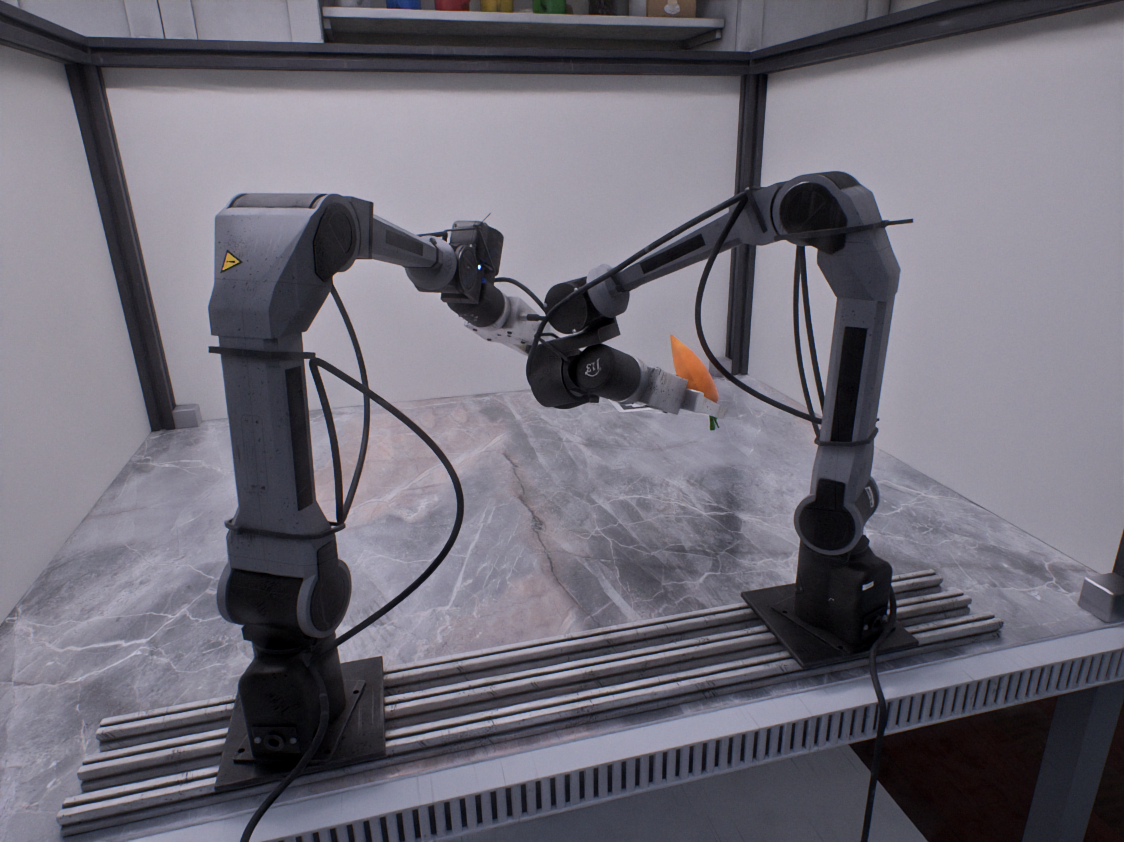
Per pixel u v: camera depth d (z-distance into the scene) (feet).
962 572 2.917
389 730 2.162
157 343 4.419
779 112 4.742
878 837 4.055
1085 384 2.864
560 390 2.712
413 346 4.929
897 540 3.160
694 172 5.044
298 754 1.933
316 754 1.949
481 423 4.604
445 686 2.236
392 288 4.770
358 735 2.027
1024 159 3.023
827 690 2.308
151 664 2.463
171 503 3.604
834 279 2.066
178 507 3.561
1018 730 5.799
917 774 5.422
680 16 6.256
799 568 2.446
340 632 2.608
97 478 3.669
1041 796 3.066
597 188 4.906
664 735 2.140
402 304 4.820
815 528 2.292
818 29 6.181
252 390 1.758
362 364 2.312
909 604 2.615
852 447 2.205
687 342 5.454
